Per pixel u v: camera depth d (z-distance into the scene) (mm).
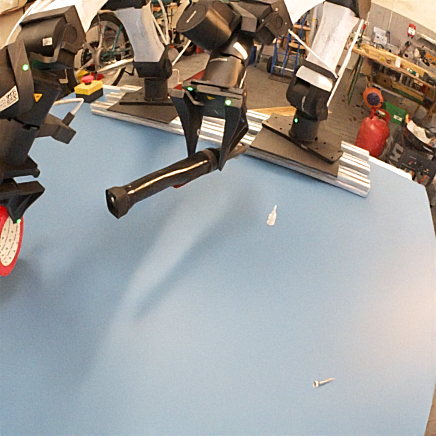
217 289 407
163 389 301
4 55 178
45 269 403
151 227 479
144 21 458
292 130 615
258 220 503
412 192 602
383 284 417
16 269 394
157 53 575
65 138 359
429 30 3431
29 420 232
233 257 447
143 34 493
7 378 267
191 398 295
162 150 632
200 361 331
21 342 312
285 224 500
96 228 469
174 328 361
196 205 520
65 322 348
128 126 703
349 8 379
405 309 380
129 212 499
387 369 311
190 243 461
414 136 1642
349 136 2578
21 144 269
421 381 285
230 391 304
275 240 474
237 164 610
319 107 528
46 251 426
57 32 226
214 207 519
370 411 268
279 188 566
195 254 447
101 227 471
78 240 448
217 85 332
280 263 443
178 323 367
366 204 553
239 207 522
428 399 258
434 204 1890
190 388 305
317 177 594
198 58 2238
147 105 713
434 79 2354
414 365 307
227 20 321
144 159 606
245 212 515
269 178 585
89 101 800
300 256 454
